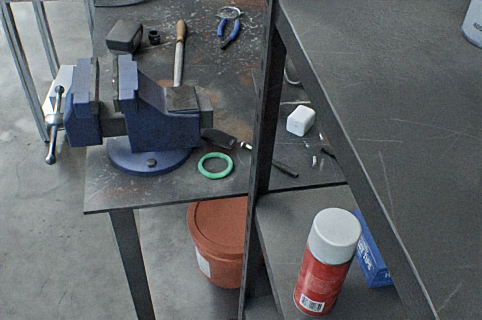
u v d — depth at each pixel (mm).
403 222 332
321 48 487
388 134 397
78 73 899
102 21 1418
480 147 391
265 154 809
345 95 432
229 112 1145
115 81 885
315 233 594
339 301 742
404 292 321
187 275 1608
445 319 281
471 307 287
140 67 1260
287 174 1008
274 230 832
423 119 413
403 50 491
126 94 861
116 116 940
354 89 439
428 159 378
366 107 421
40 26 2215
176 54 1290
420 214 338
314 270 633
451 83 453
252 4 1533
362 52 485
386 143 389
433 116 416
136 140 964
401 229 327
